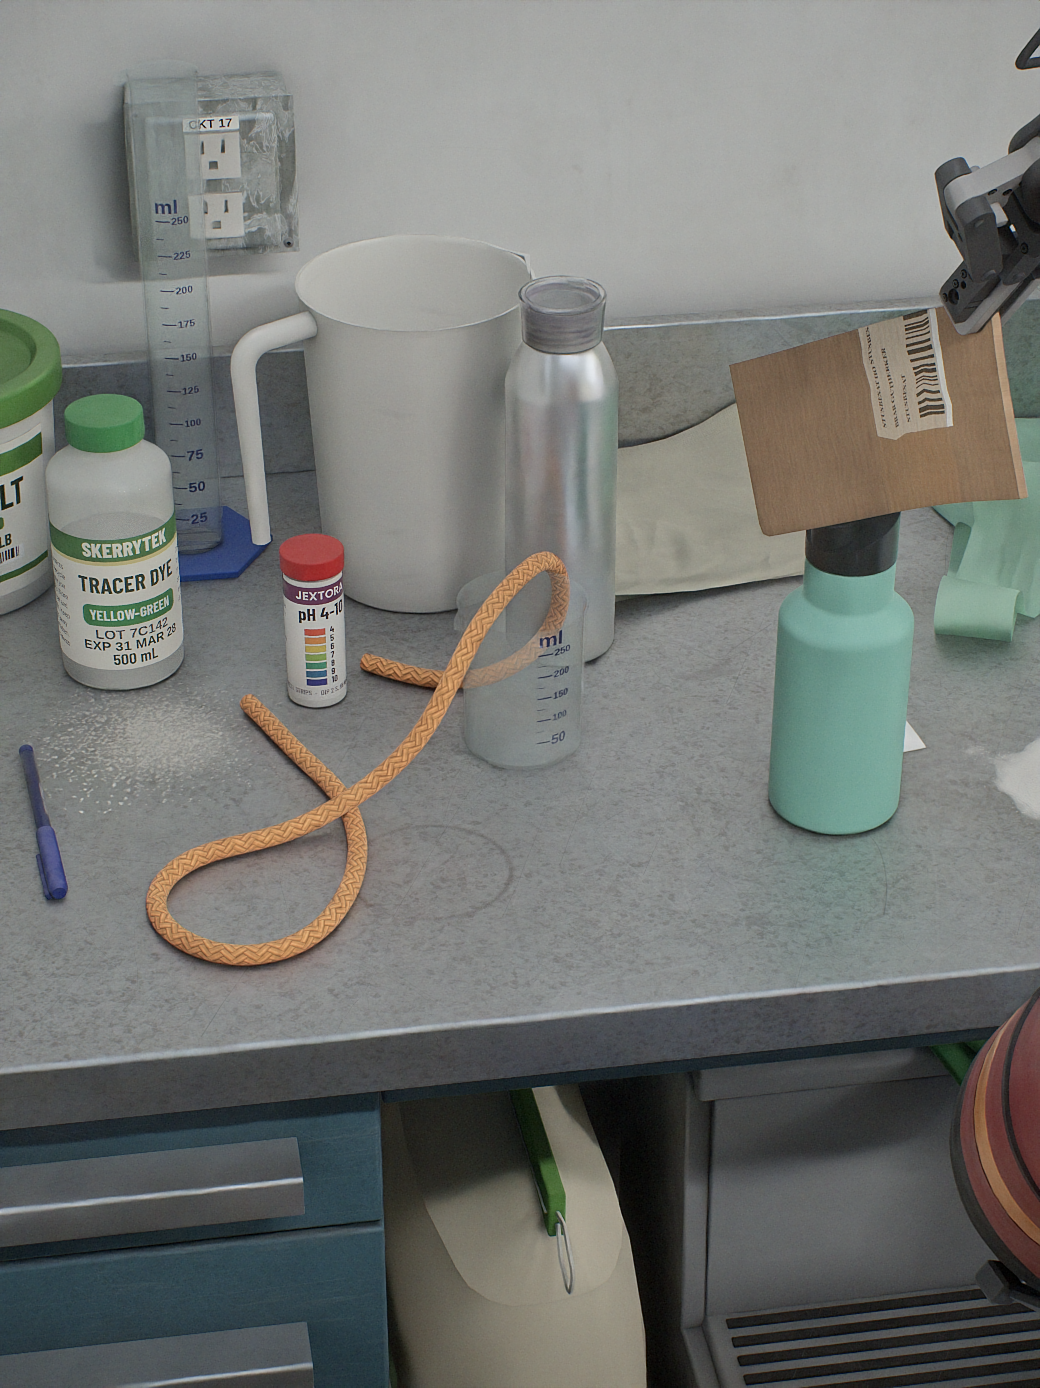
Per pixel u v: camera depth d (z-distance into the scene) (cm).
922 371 116.0
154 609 169.7
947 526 189.1
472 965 149.2
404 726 168.6
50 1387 154.8
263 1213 150.2
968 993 149.4
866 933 151.5
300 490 193.4
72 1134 149.8
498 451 175.4
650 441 198.6
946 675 173.4
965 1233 201.5
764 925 152.1
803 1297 202.1
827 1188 197.2
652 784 163.4
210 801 162.0
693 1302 200.8
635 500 191.2
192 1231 154.5
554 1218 178.5
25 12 179.2
